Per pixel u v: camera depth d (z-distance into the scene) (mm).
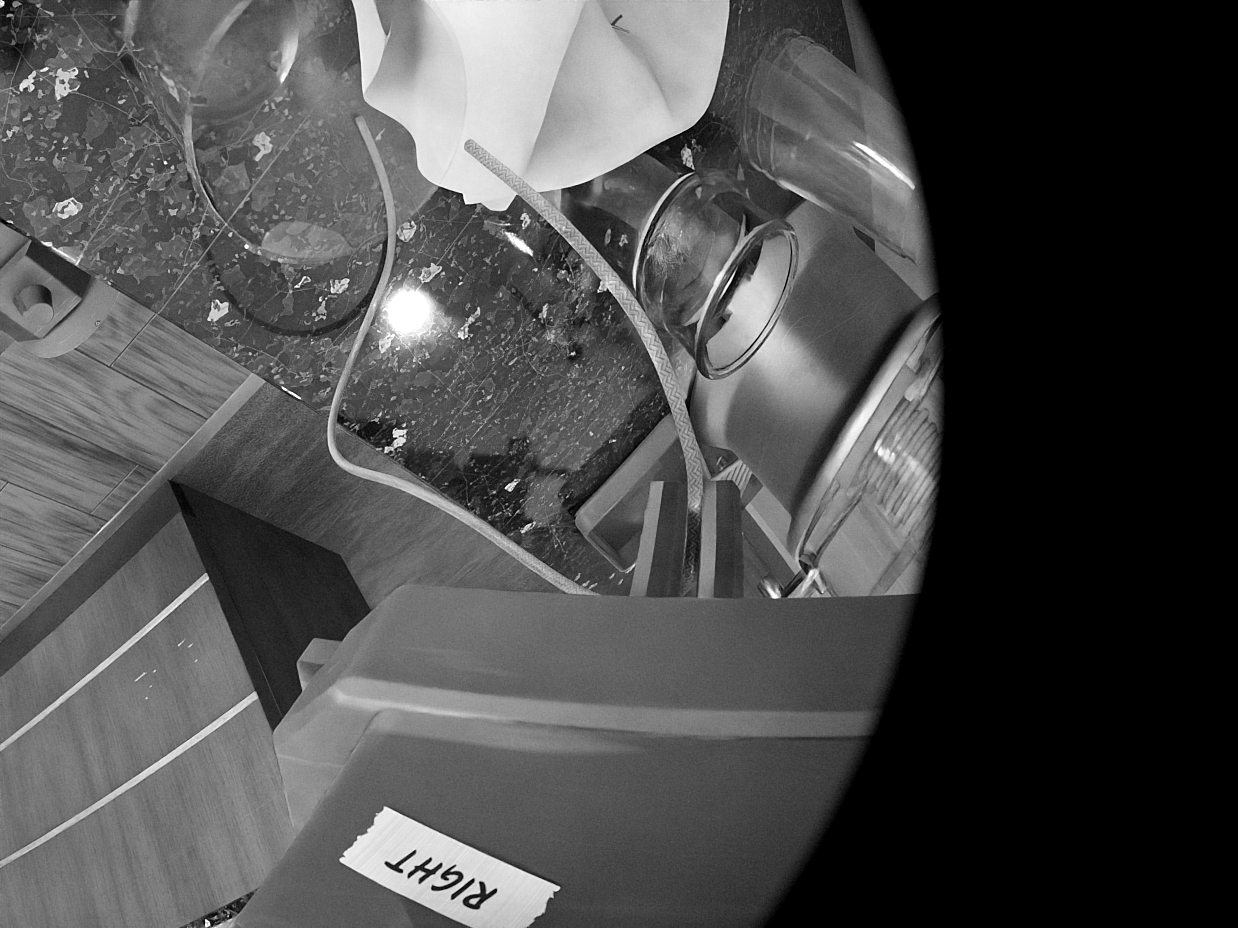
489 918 58
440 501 234
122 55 257
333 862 75
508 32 186
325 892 72
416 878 67
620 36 217
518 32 184
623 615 85
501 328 367
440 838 71
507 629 94
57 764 1538
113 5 246
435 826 73
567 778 69
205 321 330
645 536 114
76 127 271
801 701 54
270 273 322
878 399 273
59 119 268
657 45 222
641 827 57
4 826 1577
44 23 246
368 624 115
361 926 65
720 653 69
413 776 82
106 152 278
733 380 407
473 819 71
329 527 1867
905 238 370
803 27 274
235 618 1380
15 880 1475
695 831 52
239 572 1525
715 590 91
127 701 1463
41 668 1708
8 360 1401
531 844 64
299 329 342
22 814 1551
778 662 61
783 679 59
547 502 477
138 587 1572
